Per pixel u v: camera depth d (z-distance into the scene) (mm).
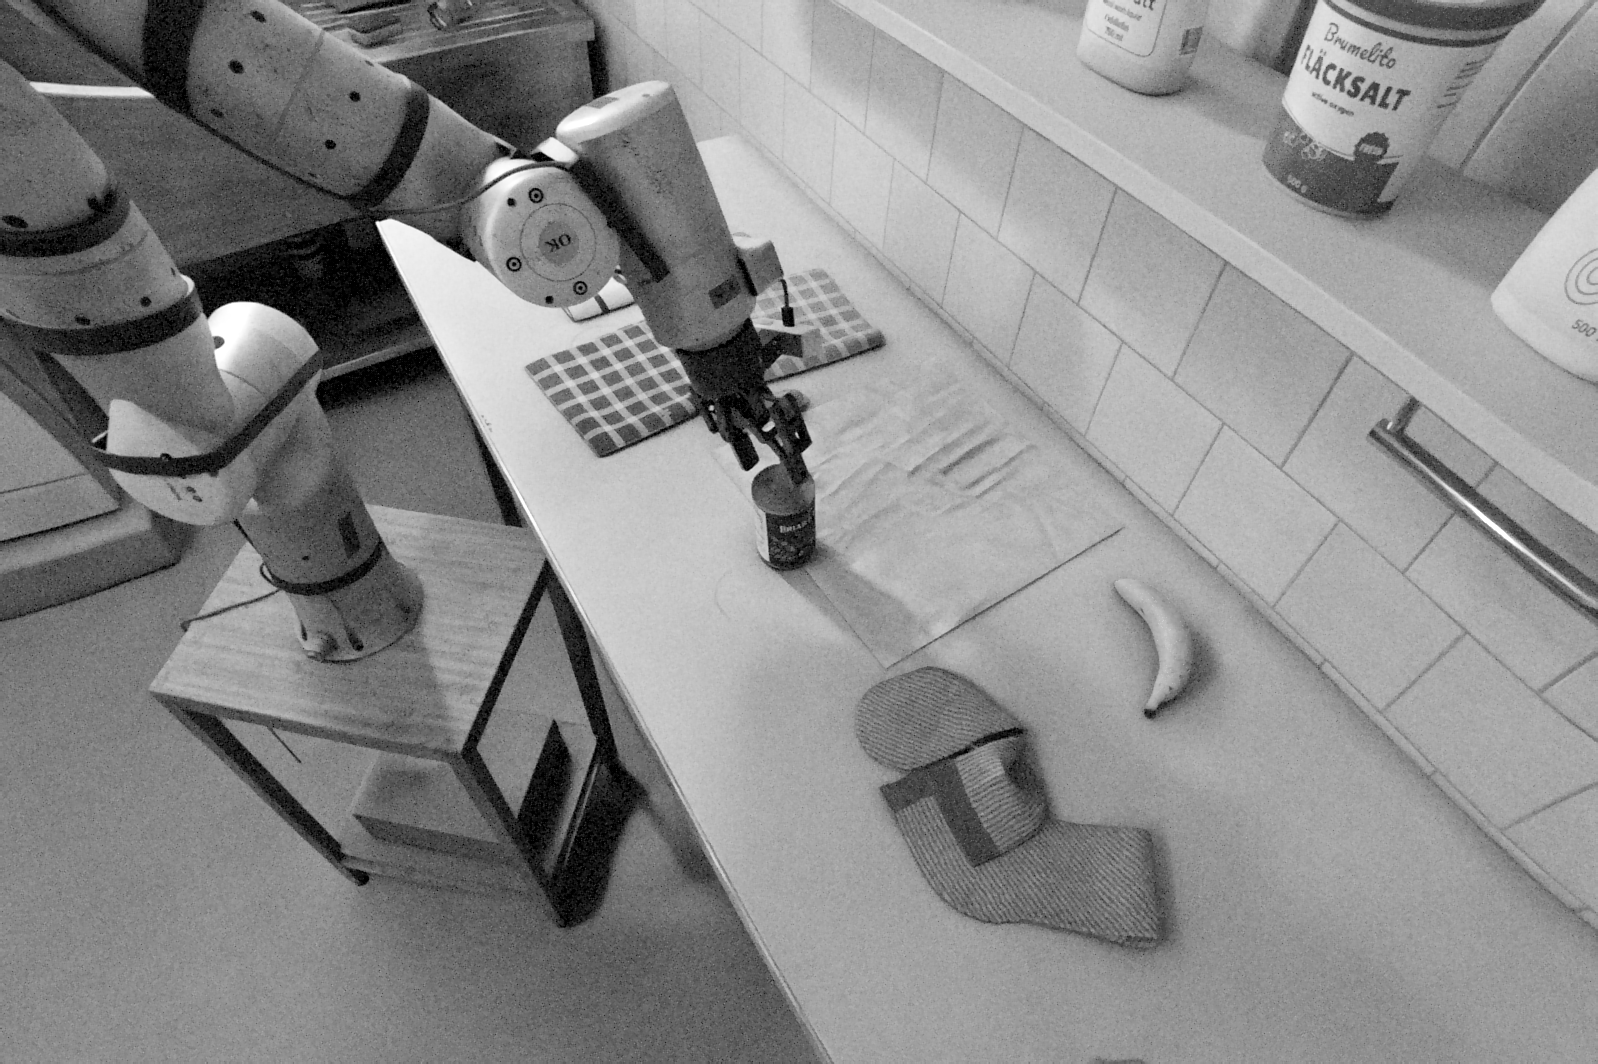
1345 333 481
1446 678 797
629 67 1896
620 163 642
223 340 775
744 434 887
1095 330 1022
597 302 1204
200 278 2318
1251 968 721
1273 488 894
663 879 1601
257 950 1453
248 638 1053
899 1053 665
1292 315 800
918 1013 684
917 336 1234
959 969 708
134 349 638
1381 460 777
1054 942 727
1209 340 891
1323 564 875
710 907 1576
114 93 1515
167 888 1504
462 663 1058
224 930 1468
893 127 1196
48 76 1850
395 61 1705
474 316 1187
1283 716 883
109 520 1839
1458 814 824
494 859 1444
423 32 1805
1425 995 714
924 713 848
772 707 845
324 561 940
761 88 1455
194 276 2305
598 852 1622
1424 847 800
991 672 889
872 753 818
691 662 870
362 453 2206
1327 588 882
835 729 835
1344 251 515
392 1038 1389
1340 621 883
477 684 1042
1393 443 504
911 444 1091
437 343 1146
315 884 1534
